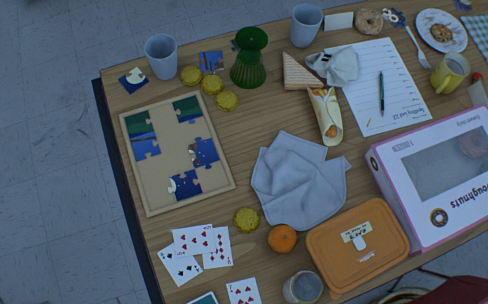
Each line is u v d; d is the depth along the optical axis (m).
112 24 2.037
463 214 0.858
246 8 2.103
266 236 0.896
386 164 0.901
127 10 2.077
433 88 1.071
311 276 0.748
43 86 1.877
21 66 1.922
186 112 1.002
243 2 2.120
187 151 0.964
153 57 1.023
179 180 0.932
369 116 1.024
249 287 0.849
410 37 1.140
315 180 0.935
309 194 0.926
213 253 0.875
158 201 0.913
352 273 0.807
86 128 1.795
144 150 0.958
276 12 2.100
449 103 1.054
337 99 1.042
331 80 1.040
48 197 1.659
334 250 0.825
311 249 0.822
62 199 1.659
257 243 0.889
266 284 0.854
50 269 1.538
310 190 0.928
